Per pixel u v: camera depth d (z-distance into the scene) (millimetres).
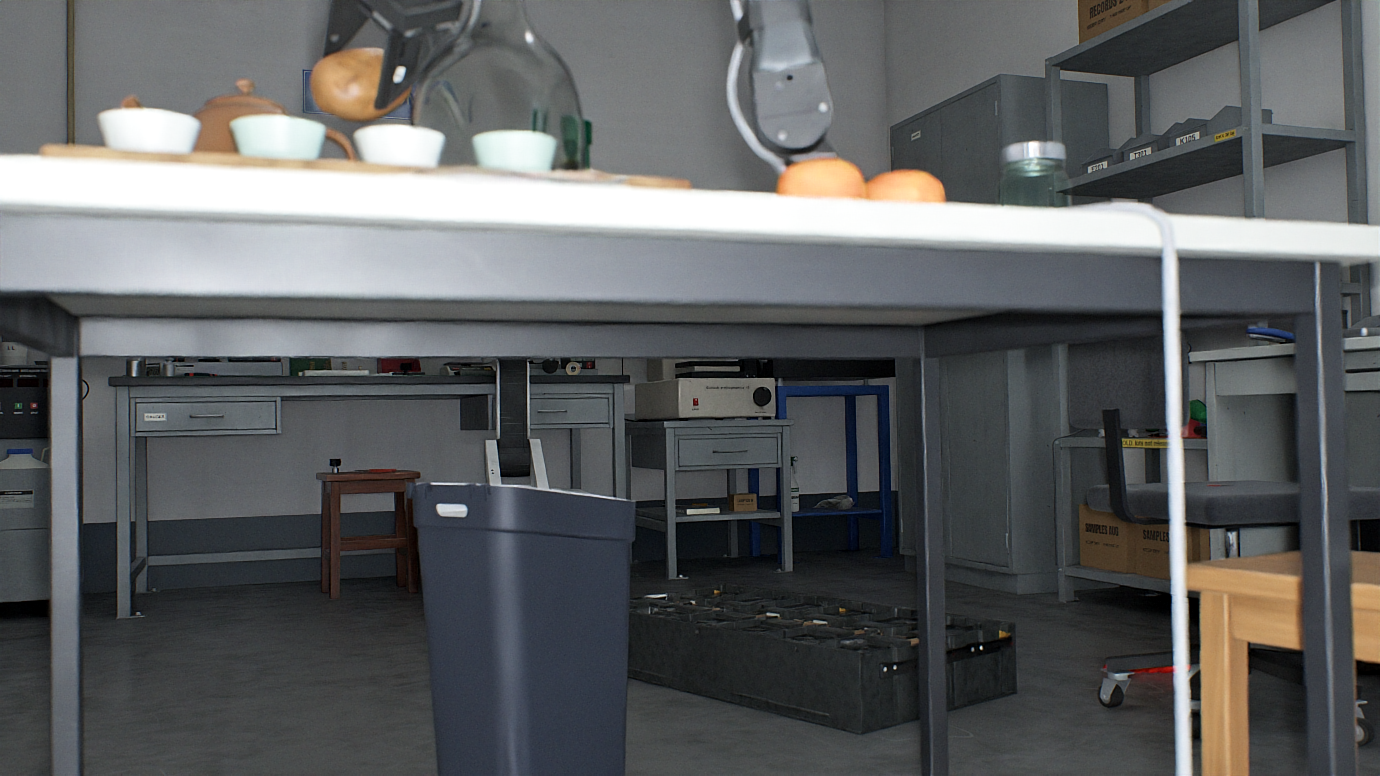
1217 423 2937
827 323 1395
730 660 2625
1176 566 779
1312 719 906
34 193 587
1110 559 3827
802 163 828
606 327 1305
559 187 676
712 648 2671
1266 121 3516
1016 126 4213
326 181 633
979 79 5134
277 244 652
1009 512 4169
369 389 4313
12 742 2405
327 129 1019
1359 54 3344
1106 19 3854
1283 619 1185
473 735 1818
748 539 5581
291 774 2143
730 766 2142
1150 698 2599
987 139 4274
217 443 4821
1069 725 2383
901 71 5751
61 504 1120
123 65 4746
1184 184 3905
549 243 703
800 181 820
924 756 1435
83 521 4650
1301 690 2647
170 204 608
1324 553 895
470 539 1797
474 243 688
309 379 4221
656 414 5064
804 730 2383
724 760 2181
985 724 2403
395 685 2874
